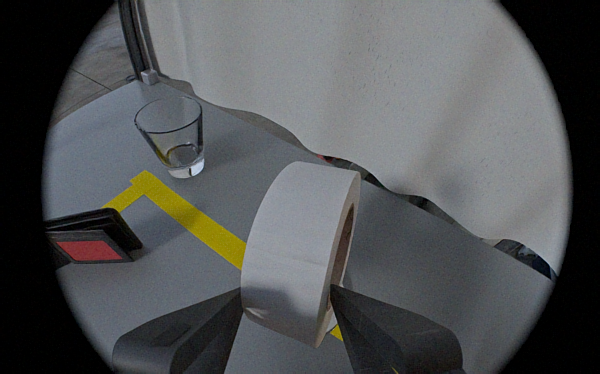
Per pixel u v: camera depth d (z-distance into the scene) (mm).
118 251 227
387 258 293
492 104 244
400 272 282
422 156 313
